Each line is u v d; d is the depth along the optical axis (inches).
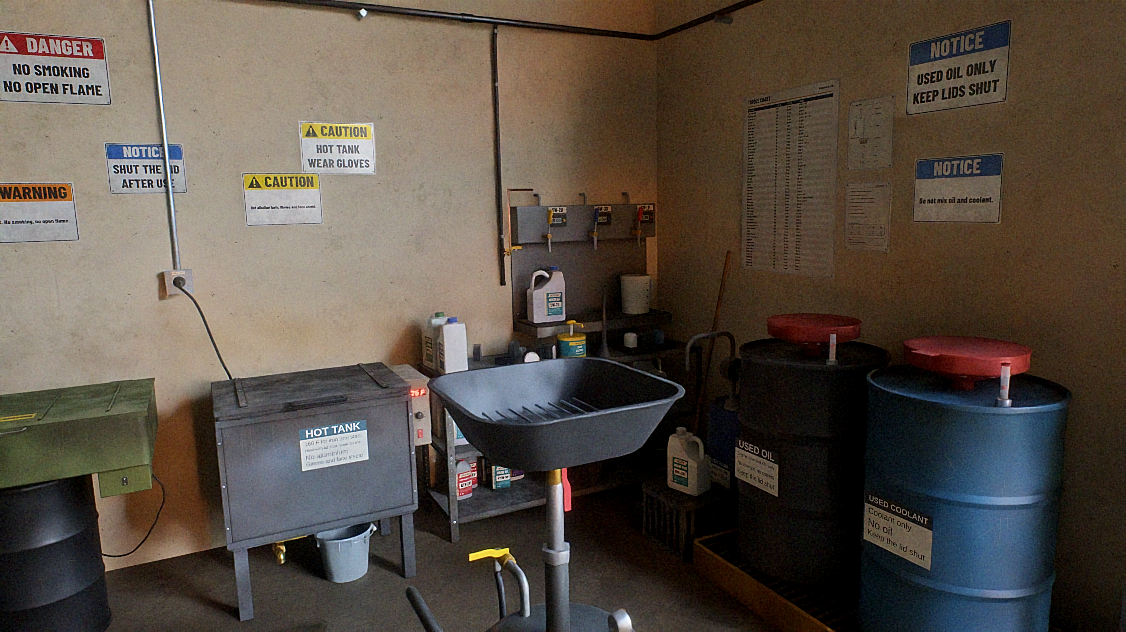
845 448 102.46
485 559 127.33
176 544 131.06
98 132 117.85
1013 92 94.96
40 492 98.73
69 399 106.36
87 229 118.81
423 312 147.19
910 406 84.09
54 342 118.64
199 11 122.32
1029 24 92.41
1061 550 94.72
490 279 153.13
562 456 46.74
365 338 142.35
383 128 138.91
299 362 137.09
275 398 110.17
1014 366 82.47
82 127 116.77
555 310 152.13
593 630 57.43
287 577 122.70
